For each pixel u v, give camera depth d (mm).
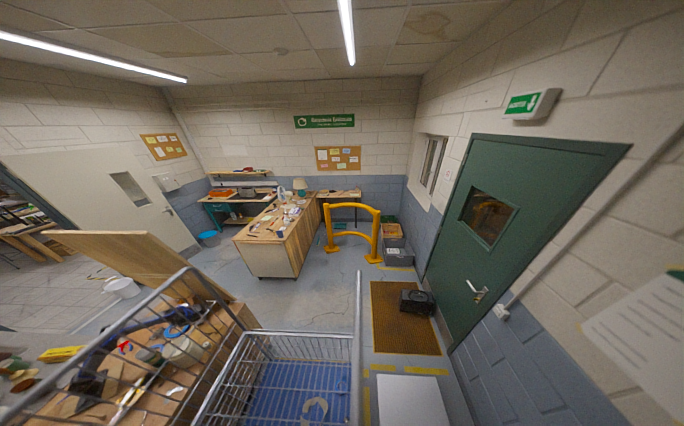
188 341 1012
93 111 2139
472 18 1197
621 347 600
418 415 1354
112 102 2299
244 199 3418
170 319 979
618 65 615
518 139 991
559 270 790
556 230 796
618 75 615
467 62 1488
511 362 1035
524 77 967
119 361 1067
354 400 410
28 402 427
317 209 3806
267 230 2375
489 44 1233
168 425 845
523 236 966
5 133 1608
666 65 519
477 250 1341
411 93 2720
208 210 3589
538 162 889
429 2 1025
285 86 2749
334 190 3759
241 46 1509
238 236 2262
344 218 4188
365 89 2720
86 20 1096
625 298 592
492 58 1206
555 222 800
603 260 648
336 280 2645
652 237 540
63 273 2930
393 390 1485
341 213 4108
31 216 2974
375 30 1313
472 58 1422
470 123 1437
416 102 2739
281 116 2995
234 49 1563
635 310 571
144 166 2648
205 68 2028
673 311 502
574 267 735
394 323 2053
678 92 498
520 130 988
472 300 1395
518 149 1002
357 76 2556
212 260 3121
